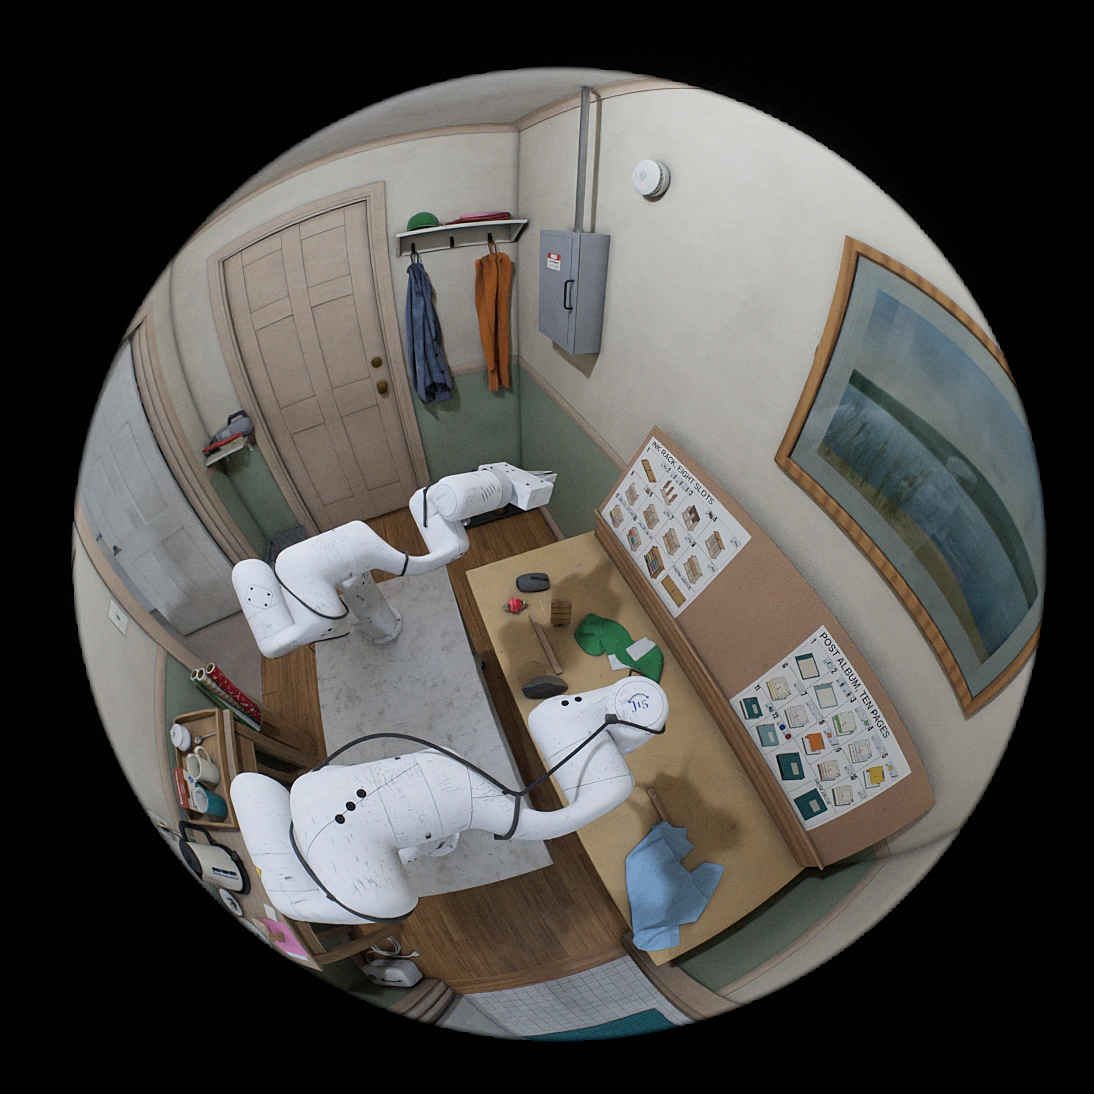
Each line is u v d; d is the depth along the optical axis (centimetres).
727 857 64.7
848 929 23.5
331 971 40.5
